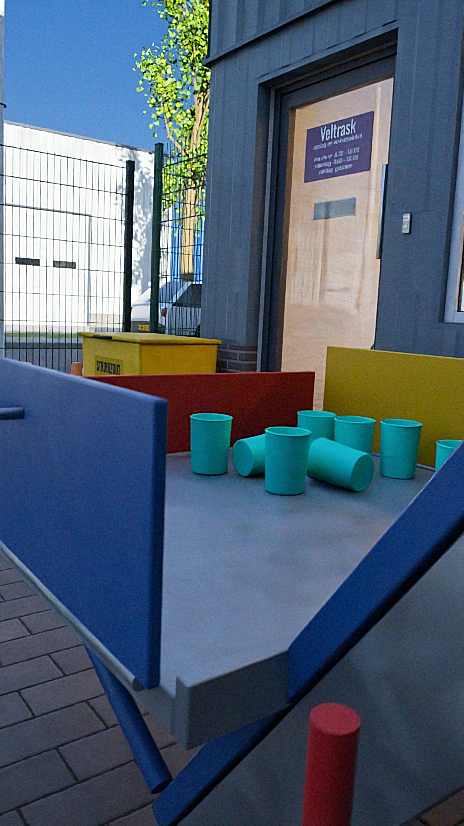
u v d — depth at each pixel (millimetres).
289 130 3727
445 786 393
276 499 981
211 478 1089
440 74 2723
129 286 5071
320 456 1064
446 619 386
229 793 589
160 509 443
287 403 1410
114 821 973
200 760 618
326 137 3510
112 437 482
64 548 575
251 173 3799
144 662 461
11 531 701
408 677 412
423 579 399
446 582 385
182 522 853
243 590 650
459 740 383
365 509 950
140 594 460
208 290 4214
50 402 582
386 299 3036
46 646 1478
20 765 1084
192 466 1124
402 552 405
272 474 1009
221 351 4146
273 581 676
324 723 266
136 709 750
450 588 383
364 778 448
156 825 970
